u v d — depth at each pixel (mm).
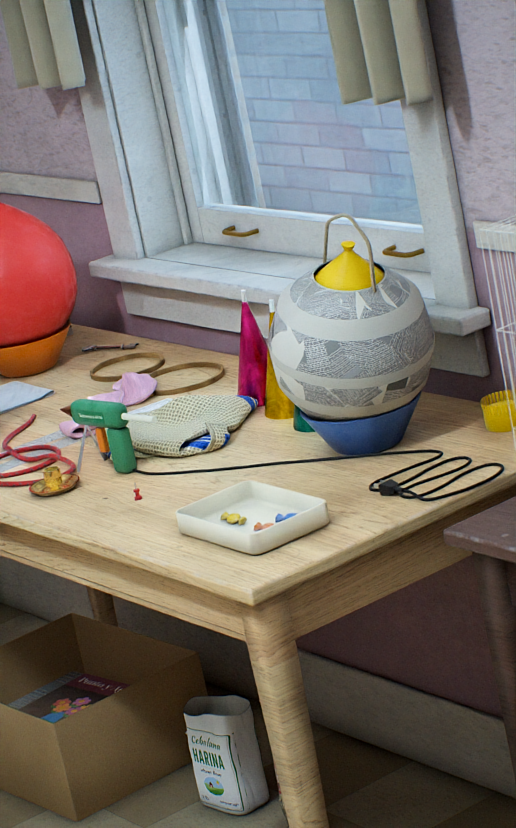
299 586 3390
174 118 4559
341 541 3400
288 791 3443
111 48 4494
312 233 4323
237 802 4330
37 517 3755
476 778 4268
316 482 3658
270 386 3993
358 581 3451
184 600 3522
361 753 4490
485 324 3823
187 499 3699
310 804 3440
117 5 4489
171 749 4562
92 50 4481
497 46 3604
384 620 4364
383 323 3606
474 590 4111
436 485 3542
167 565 3450
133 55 4524
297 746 3410
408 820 4200
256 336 4073
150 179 4583
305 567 3340
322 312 3616
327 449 3795
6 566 5517
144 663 4738
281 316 3665
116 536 3602
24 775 4545
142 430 4009
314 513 3450
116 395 4234
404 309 3632
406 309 3635
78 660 4920
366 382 3617
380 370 3614
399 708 4394
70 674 4874
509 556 3233
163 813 4412
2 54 4793
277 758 3435
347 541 3395
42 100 4727
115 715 4470
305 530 3445
